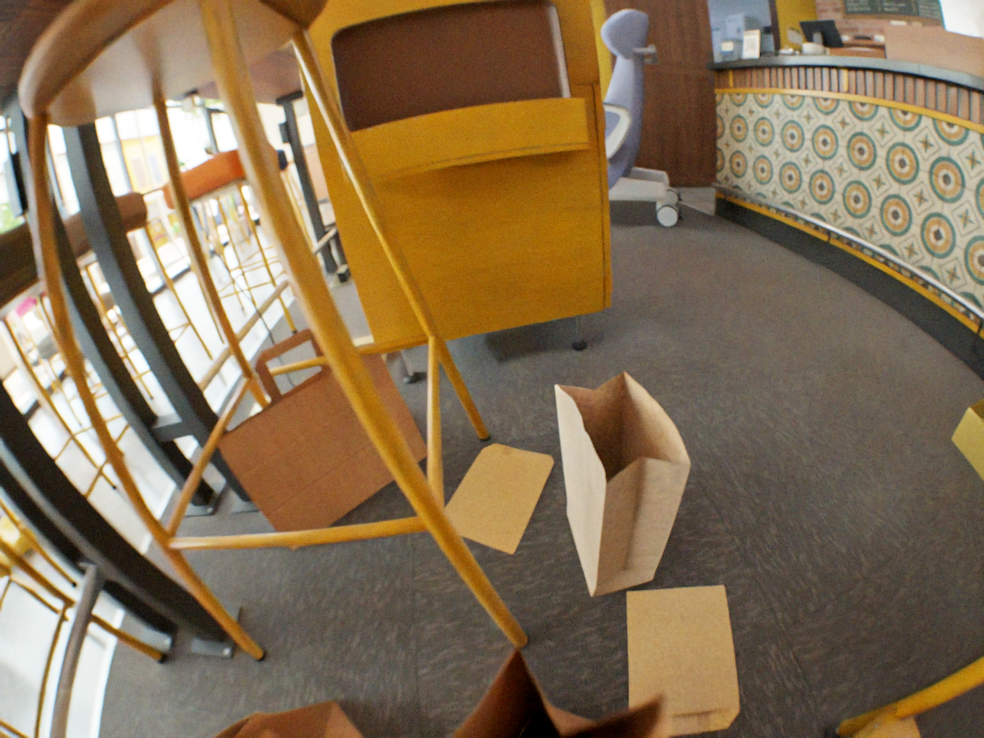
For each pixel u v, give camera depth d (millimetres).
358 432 659
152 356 472
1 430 160
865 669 267
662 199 1751
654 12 1917
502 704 187
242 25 194
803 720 255
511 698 205
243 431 529
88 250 588
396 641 458
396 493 688
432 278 796
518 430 785
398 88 546
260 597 515
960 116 381
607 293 878
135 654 376
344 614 494
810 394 721
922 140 582
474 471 706
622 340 1004
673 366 883
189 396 537
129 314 424
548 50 541
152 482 763
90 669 308
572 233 783
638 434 450
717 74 1475
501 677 163
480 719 154
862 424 613
